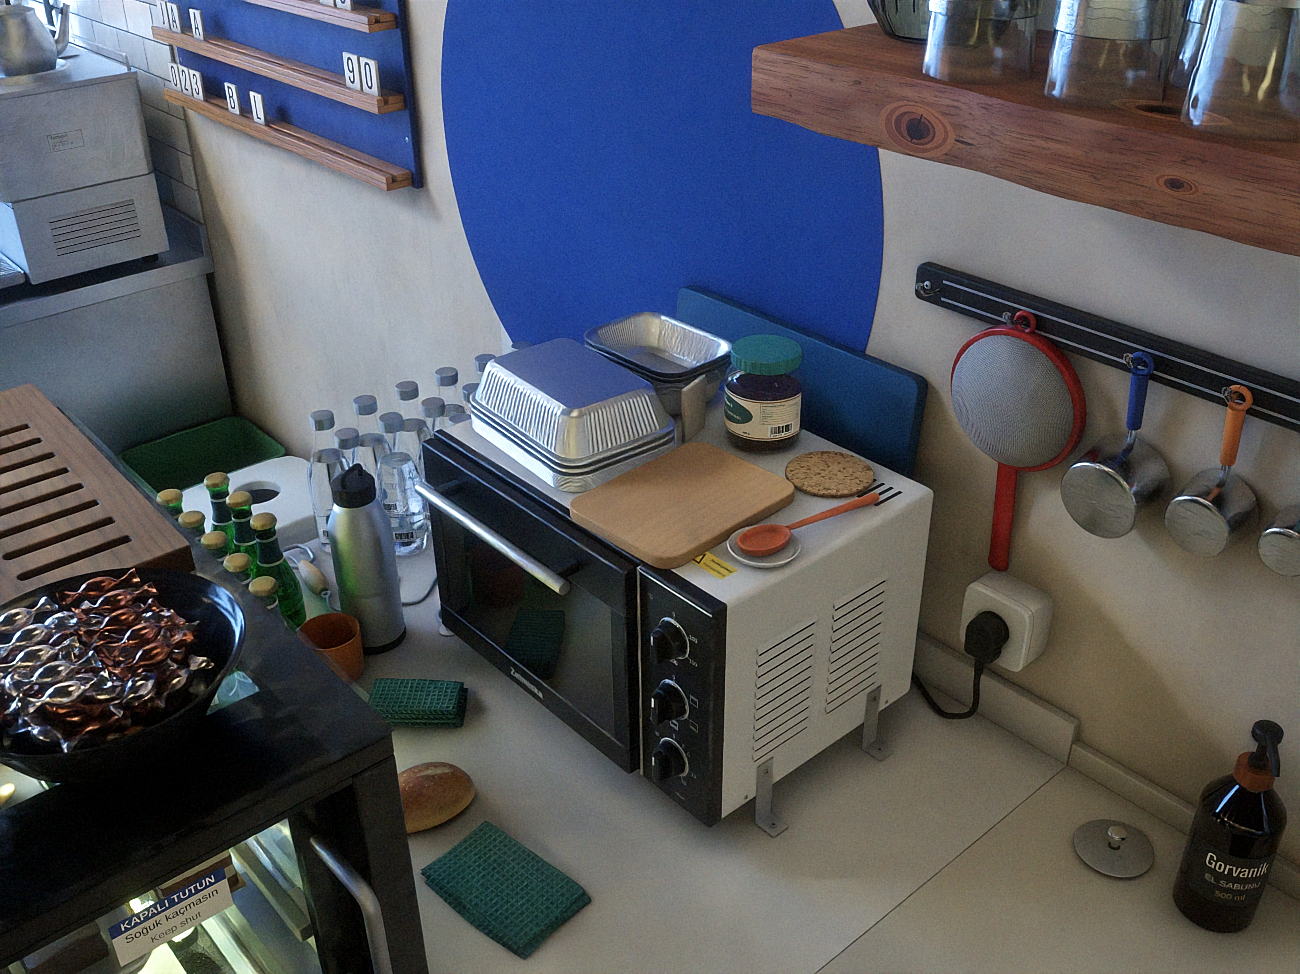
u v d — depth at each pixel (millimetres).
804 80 994
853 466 1288
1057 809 1280
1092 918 1159
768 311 1463
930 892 1189
